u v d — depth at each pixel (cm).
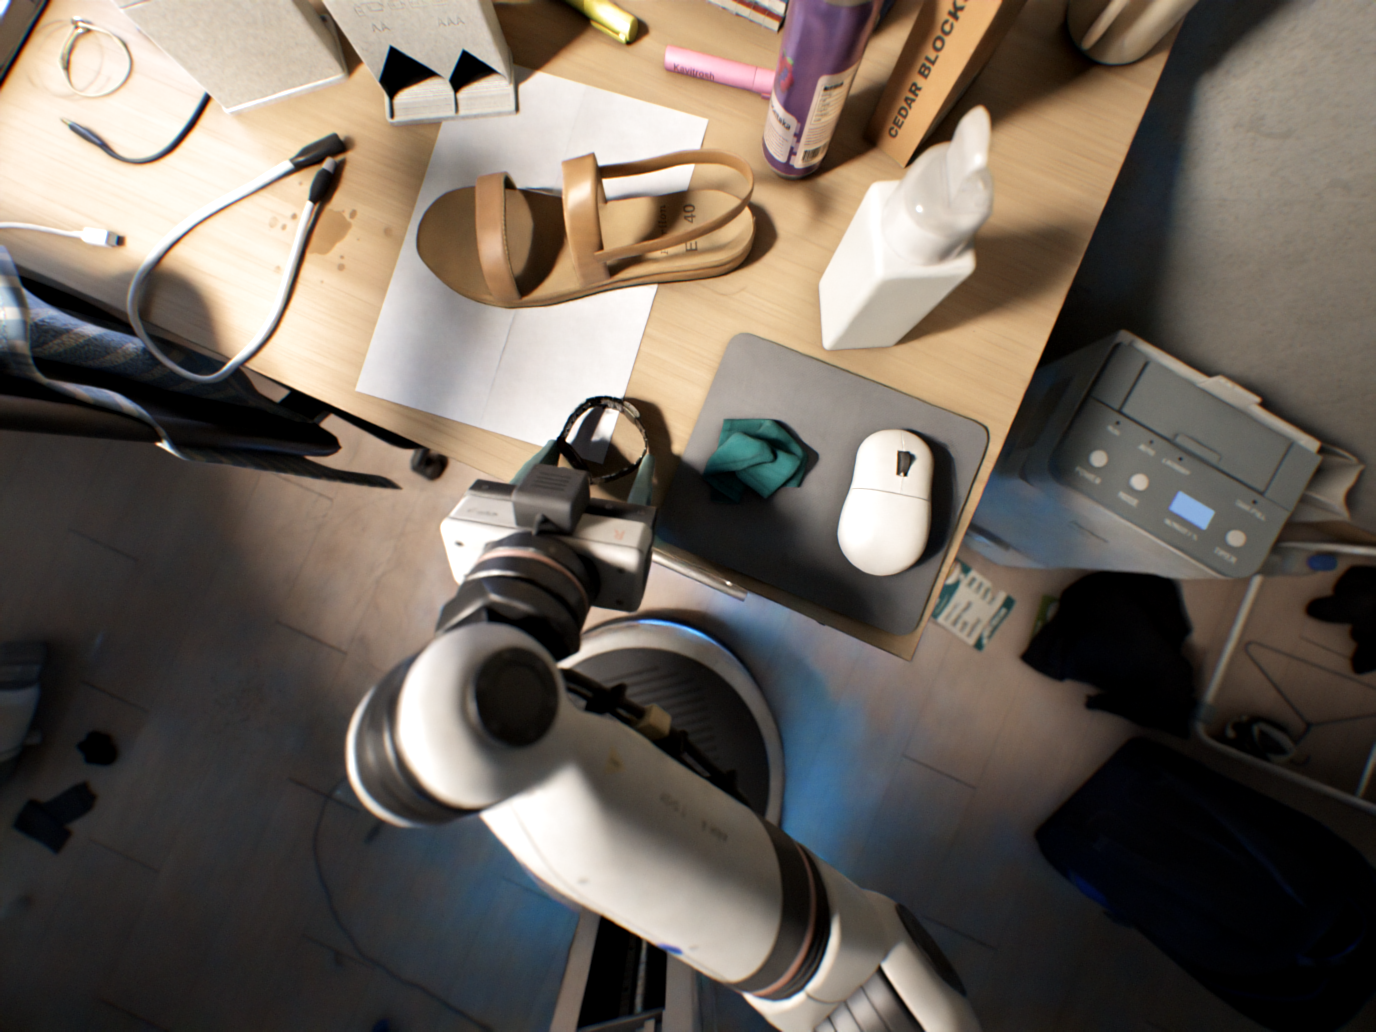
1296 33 41.4
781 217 37.9
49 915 108.0
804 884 24.2
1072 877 96.2
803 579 36.4
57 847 108.1
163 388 40.7
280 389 111.9
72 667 109.9
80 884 108.2
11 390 30.1
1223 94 47.0
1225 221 57.6
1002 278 37.6
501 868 107.7
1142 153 54.6
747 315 37.6
